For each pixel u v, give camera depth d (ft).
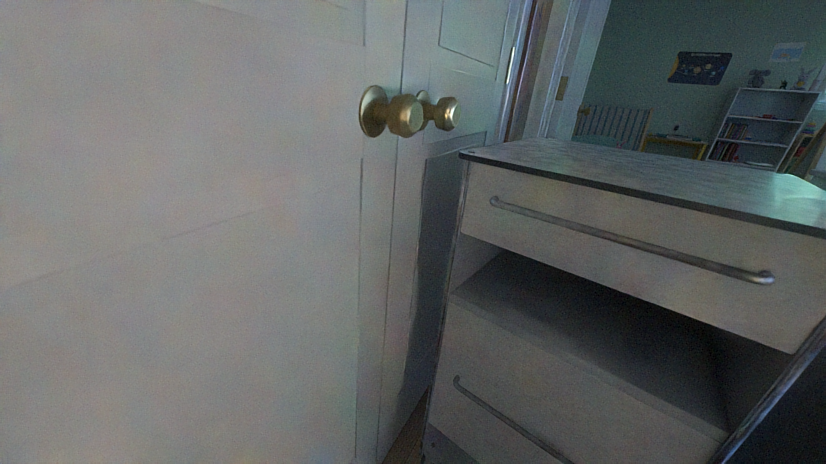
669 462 1.423
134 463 0.838
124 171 0.649
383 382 2.301
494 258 2.449
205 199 0.825
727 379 1.440
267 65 0.857
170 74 0.672
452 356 2.119
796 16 12.666
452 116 1.546
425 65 1.592
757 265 1.067
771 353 1.196
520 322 1.771
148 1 0.610
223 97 0.780
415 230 2.095
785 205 1.126
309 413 1.535
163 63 0.656
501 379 1.907
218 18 0.723
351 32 1.114
